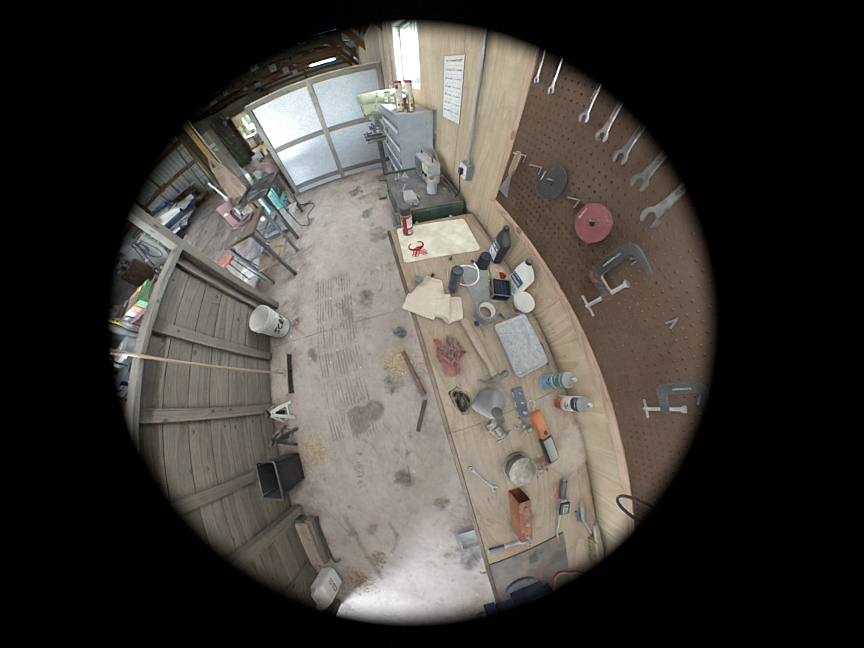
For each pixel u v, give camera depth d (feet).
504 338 2.501
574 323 1.760
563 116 0.883
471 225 3.355
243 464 3.142
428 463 4.323
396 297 6.198
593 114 0.654
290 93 4.389
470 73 1.479
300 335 5.956
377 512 3.827
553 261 1.857
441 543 3.347
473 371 2.388
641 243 0.812
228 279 4.129
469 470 1.864
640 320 0.971
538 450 1.911
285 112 5.105
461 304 2.738
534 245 2.089
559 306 2.051
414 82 3.303
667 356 0.754
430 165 3.313
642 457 0.899
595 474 1.546
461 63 1.451
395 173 4.152
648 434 0.876
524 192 1.866
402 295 6.209
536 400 2.161
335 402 5.086
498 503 1.707
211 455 2.448
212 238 9.603
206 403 2.862
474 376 2.363
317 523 3.605
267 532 2.414
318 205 8.799
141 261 8.319
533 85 0.901
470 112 2.030
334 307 6.244
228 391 3.627
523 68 0.874
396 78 3.794
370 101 4.131
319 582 2.370
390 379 5.252
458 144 2.842
